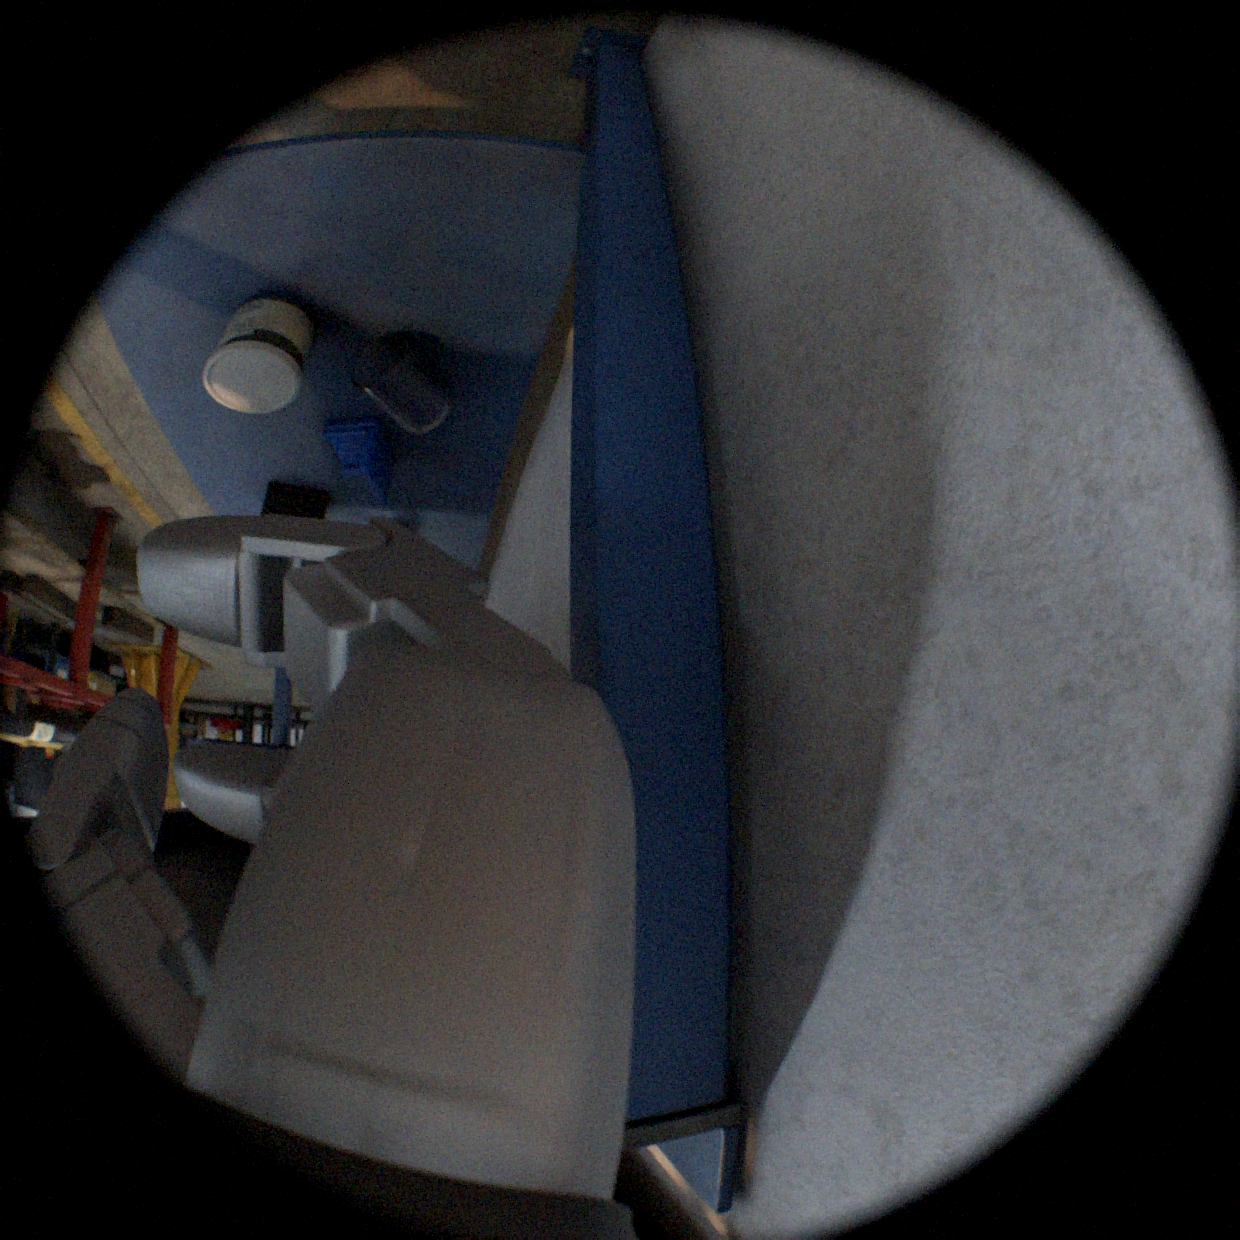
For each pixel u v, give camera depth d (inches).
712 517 8.10
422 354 19.45
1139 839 2.34
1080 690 3.04
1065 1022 2.41
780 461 7.05
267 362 14.49
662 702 7.19
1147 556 2.47
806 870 6.07
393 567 3.39
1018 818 3.46
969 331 3.85
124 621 58.90
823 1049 5.08
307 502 28.35
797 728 6.54
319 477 27.62
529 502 27.63
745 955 7.05
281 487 27.41
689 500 7.99
